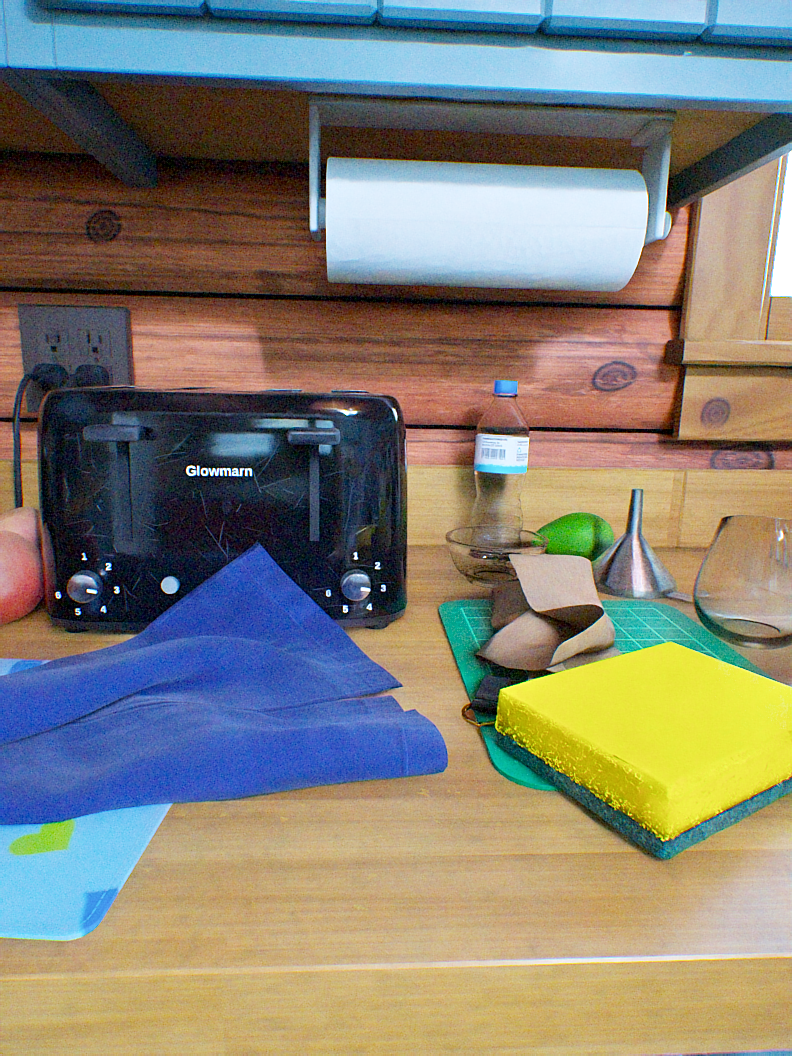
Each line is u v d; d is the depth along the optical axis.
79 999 0.239
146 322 0.812
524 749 0.365
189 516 0.519
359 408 0.522
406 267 0.614
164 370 0.819
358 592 0.532
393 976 0.244
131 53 0.472
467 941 0.255
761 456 0.892
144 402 0.505
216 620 0.532
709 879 0.289
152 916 0.263
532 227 0.593
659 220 0.625
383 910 0.268
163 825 0.316
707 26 0.472
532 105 0.596
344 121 0.628
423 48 0.481
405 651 0.524
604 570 0.688
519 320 0.839
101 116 0.599
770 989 0.255
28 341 0.777
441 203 0.584
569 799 0.343
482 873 0.290
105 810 0.315
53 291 0.831
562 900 0.276
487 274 0.624
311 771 0.338
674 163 0.746
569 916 0.268
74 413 0.503
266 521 0.525
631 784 0.305
